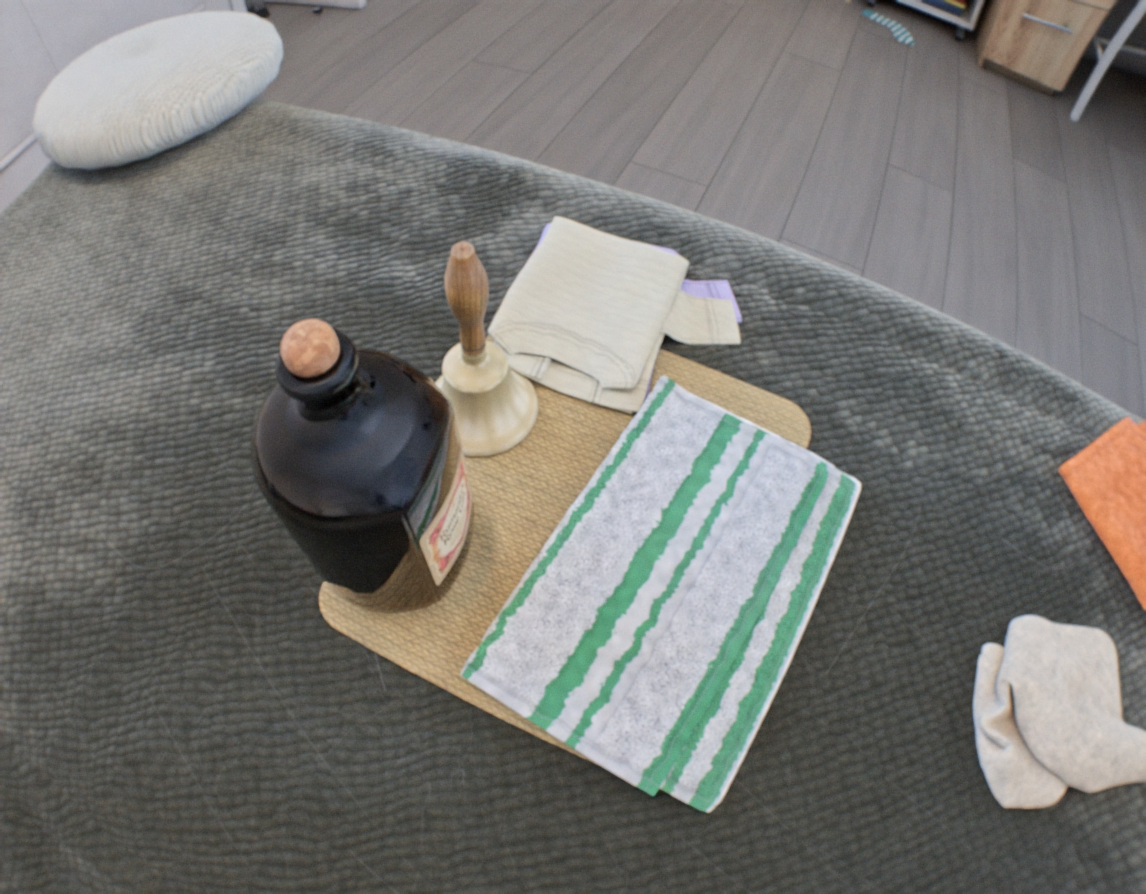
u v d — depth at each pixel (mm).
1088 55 2123
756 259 618
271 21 2136
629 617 444
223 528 500
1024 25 1779
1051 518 486
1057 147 1766
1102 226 1572
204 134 759
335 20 2090
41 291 642
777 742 417
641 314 562
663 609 446
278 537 496
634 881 377
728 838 387
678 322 576
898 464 516
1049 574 461
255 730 424
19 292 643
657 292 574
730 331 578
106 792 396
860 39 2024
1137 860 350
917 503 498
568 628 441
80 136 667
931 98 1846
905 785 394
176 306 614
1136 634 429
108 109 664
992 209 1573
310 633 461
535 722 412
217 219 675
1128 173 1721
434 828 396
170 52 711
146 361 583
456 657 449
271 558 488
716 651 430
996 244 1503
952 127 1766
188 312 609
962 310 1387
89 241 675
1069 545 472
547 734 423
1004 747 380
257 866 378
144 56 738
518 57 1890
